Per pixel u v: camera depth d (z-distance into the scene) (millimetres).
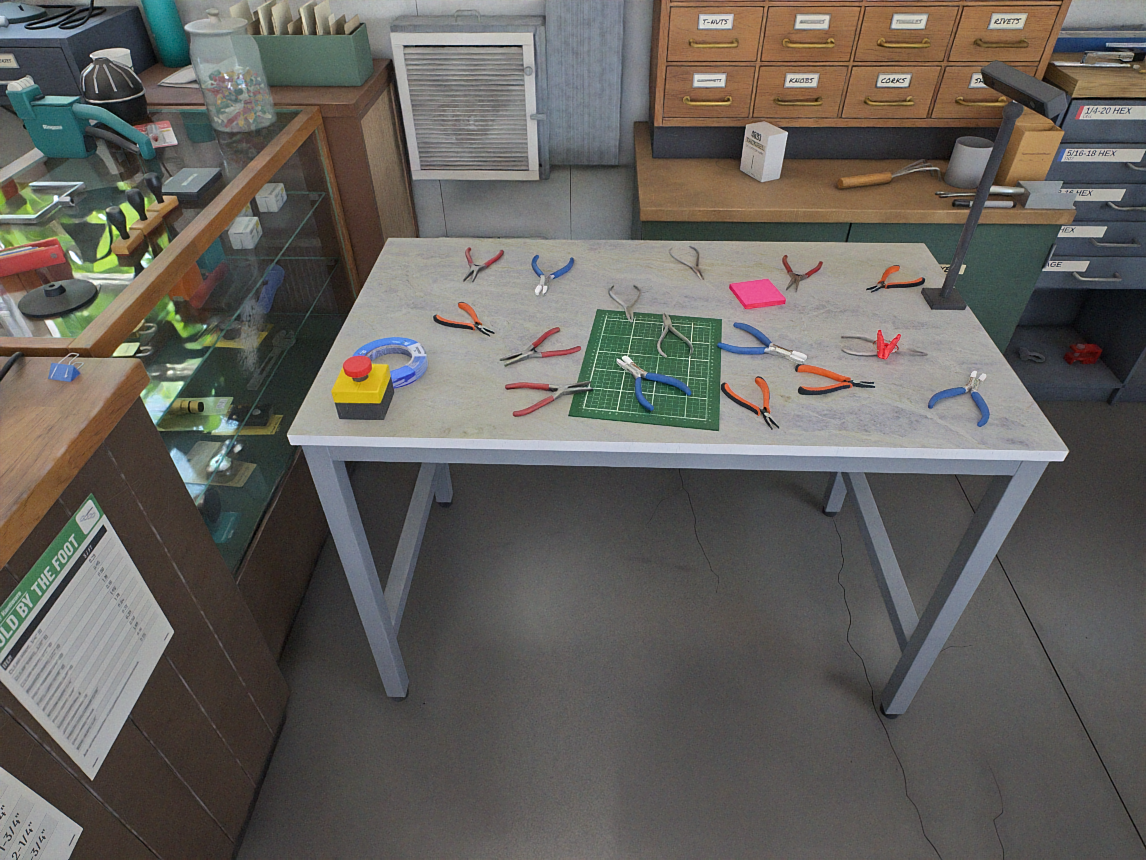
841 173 1803
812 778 1429
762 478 2061
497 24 1859
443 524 1941
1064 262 1975
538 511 1973
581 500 2002
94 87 1555
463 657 1638
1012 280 1755
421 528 1654
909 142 1837
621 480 2060
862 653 1636
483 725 1517
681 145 1864
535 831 1360
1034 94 1027
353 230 1939
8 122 2193
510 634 1682
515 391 1121
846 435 1036
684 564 1831
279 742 1494
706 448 1031
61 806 841
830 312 1284
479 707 1547
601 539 1896
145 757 997
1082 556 1839
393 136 2083
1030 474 1051
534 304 1314
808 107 1763
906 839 1343
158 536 1018
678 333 1220
